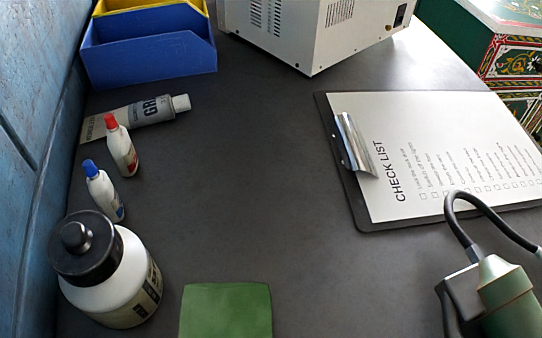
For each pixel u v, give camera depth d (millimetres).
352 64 522
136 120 407
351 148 381
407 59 541
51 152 336
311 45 438
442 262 312
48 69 345
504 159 396
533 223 339
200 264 311
